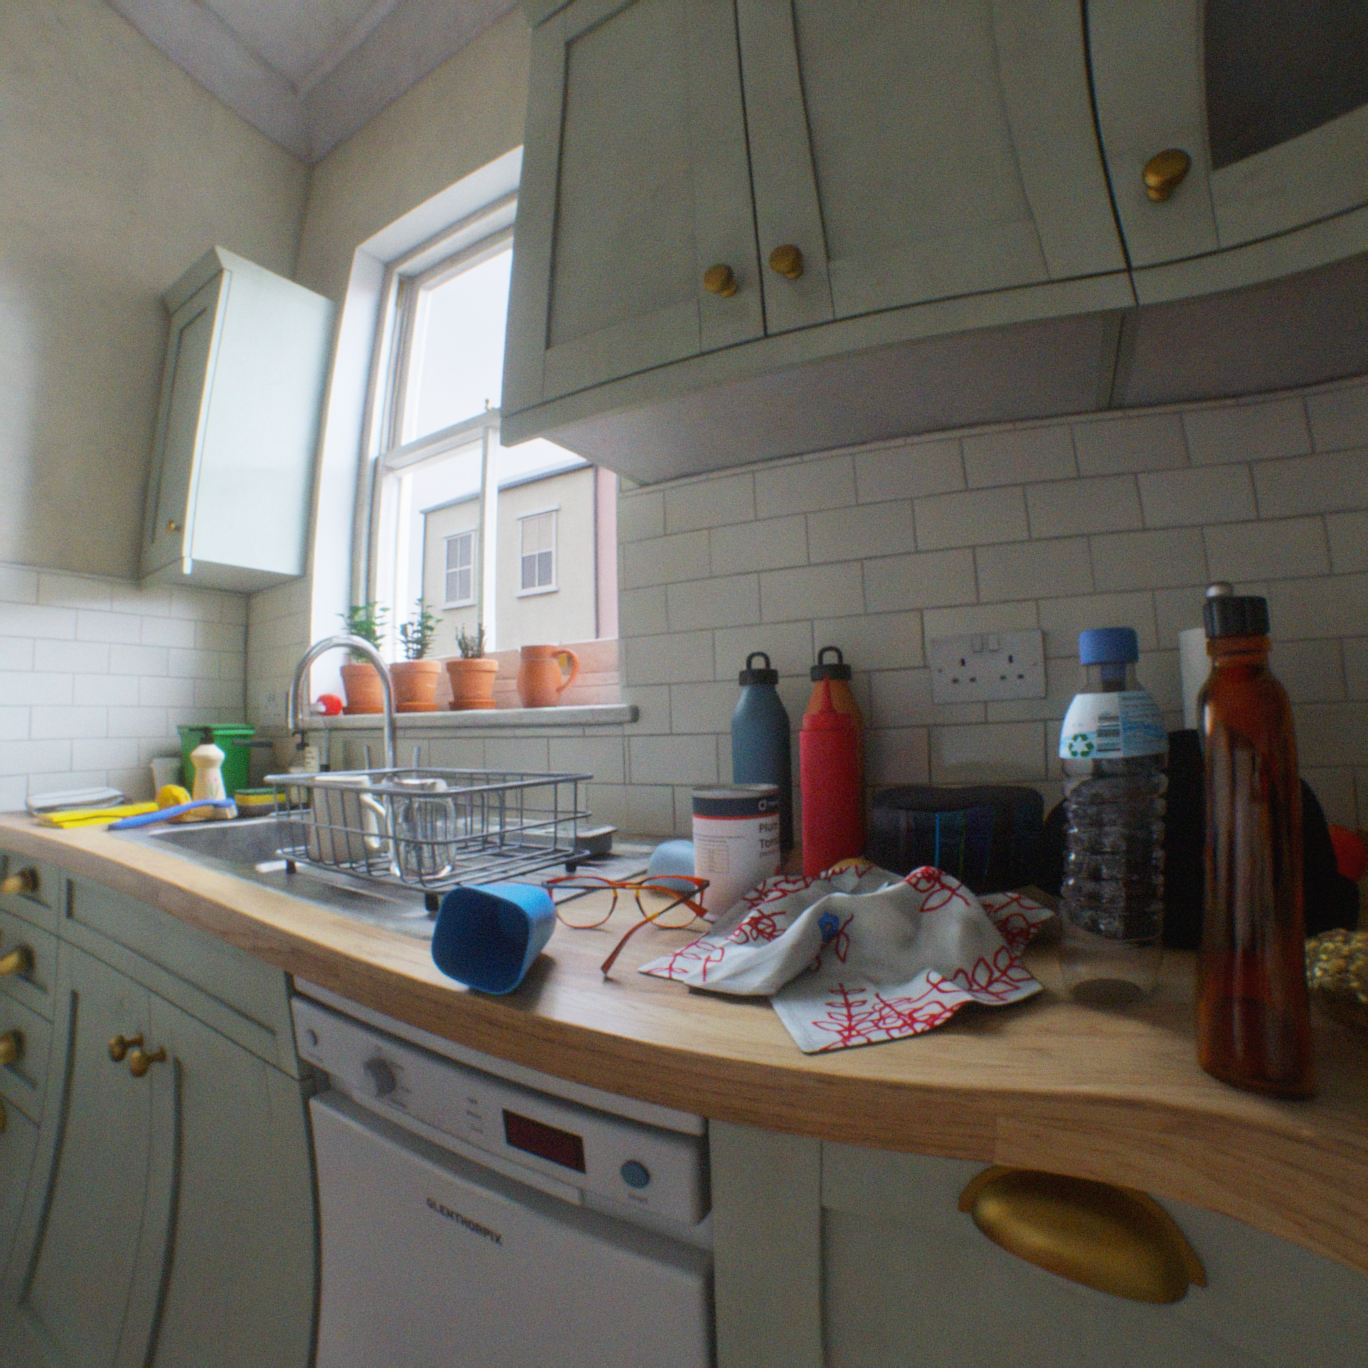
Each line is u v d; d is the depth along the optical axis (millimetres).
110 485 1343
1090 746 332
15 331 1205
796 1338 324
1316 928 347
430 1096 465
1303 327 553
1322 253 427
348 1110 543
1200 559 718
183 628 1503
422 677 1342
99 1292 769
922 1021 335
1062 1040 292
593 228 774
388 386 1692
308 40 1532
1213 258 459
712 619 1023
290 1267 565
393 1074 487
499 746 1201
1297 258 433
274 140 1696
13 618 1170
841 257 622
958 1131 262
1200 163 462
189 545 1270
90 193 1327
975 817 600
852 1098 287
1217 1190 215
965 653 846
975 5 562
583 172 792
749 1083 311
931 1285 300
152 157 1433
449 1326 457
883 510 913
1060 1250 246
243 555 1392
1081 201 505
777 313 643
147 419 1417
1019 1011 335
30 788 1176
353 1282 518
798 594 964
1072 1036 294
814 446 946
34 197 1254
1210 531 712
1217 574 707
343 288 1610
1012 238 536
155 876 651
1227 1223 241
